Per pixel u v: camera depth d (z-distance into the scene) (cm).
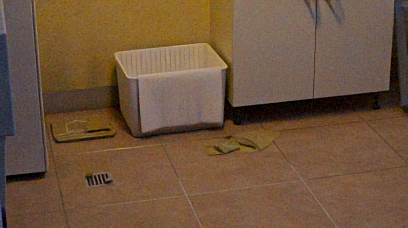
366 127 386.1
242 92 380.0
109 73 402.9
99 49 397.5
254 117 396.7
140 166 353.4
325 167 351.6
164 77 369.0
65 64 396.1
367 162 355.2
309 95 388.5
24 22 319.0
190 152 364.8
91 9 389.8
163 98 372.2
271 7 368.9
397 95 419.2
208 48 402.0
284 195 331.0
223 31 383.9
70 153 364.3
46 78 396.2
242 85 378.8
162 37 402.9
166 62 403.0
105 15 392.4
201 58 407.4
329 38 380.8
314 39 379.2
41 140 337.4
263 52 375.5
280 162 356.0
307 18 374.8
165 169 351.0
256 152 364.4
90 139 375.9
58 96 399.4
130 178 344.1
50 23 387.5
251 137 377.1
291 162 355.9
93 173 347.3
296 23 374.4
